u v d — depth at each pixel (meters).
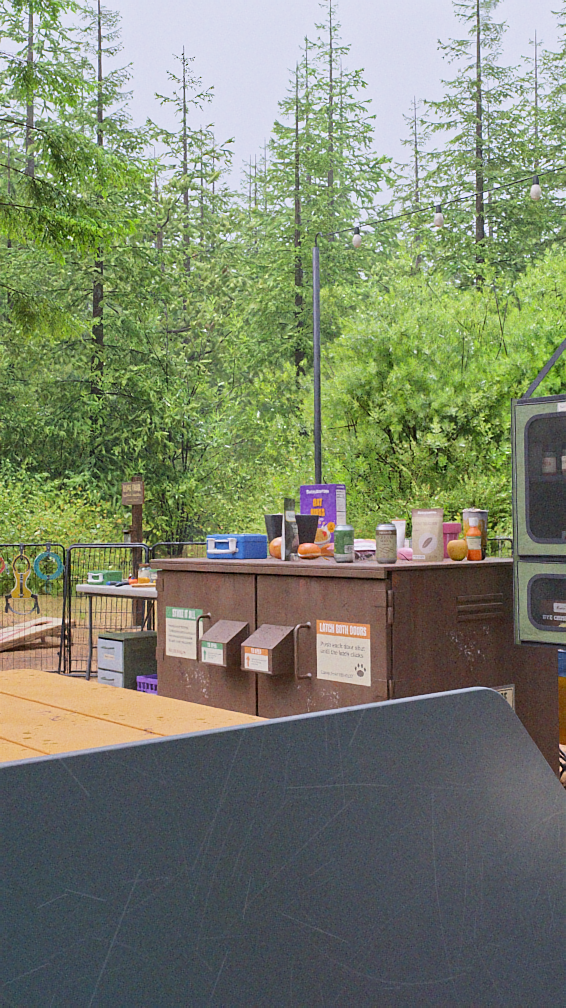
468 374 14.308
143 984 0.267
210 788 0.282
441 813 0.340
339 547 3.310
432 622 3.140
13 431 19.390
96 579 6.805
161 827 0.271
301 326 23.649
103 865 0.260
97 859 0.259
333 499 4.147
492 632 3.319
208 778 0.281
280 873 0.296
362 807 0.318
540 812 0.374
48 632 9.762
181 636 3.818
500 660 3.340
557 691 3.529
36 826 0.249
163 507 21.416
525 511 3.170
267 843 0.294
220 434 21.482
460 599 3.215
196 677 3.742
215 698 3.652
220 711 0.741
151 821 0.270
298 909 0.300
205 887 0.280
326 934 0.307
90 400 20.295
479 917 0.351
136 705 0.770
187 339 28.733
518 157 23.395
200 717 0.718
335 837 0.310
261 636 3.374
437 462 14.306
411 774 0.332
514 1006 0.362
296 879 0.300
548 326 13.964
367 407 13.781
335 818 0.311
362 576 3.066
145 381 20.131
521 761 0.368
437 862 0.339
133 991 0.265
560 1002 0.378
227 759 0.286
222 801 0.284
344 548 3.306
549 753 3.491
